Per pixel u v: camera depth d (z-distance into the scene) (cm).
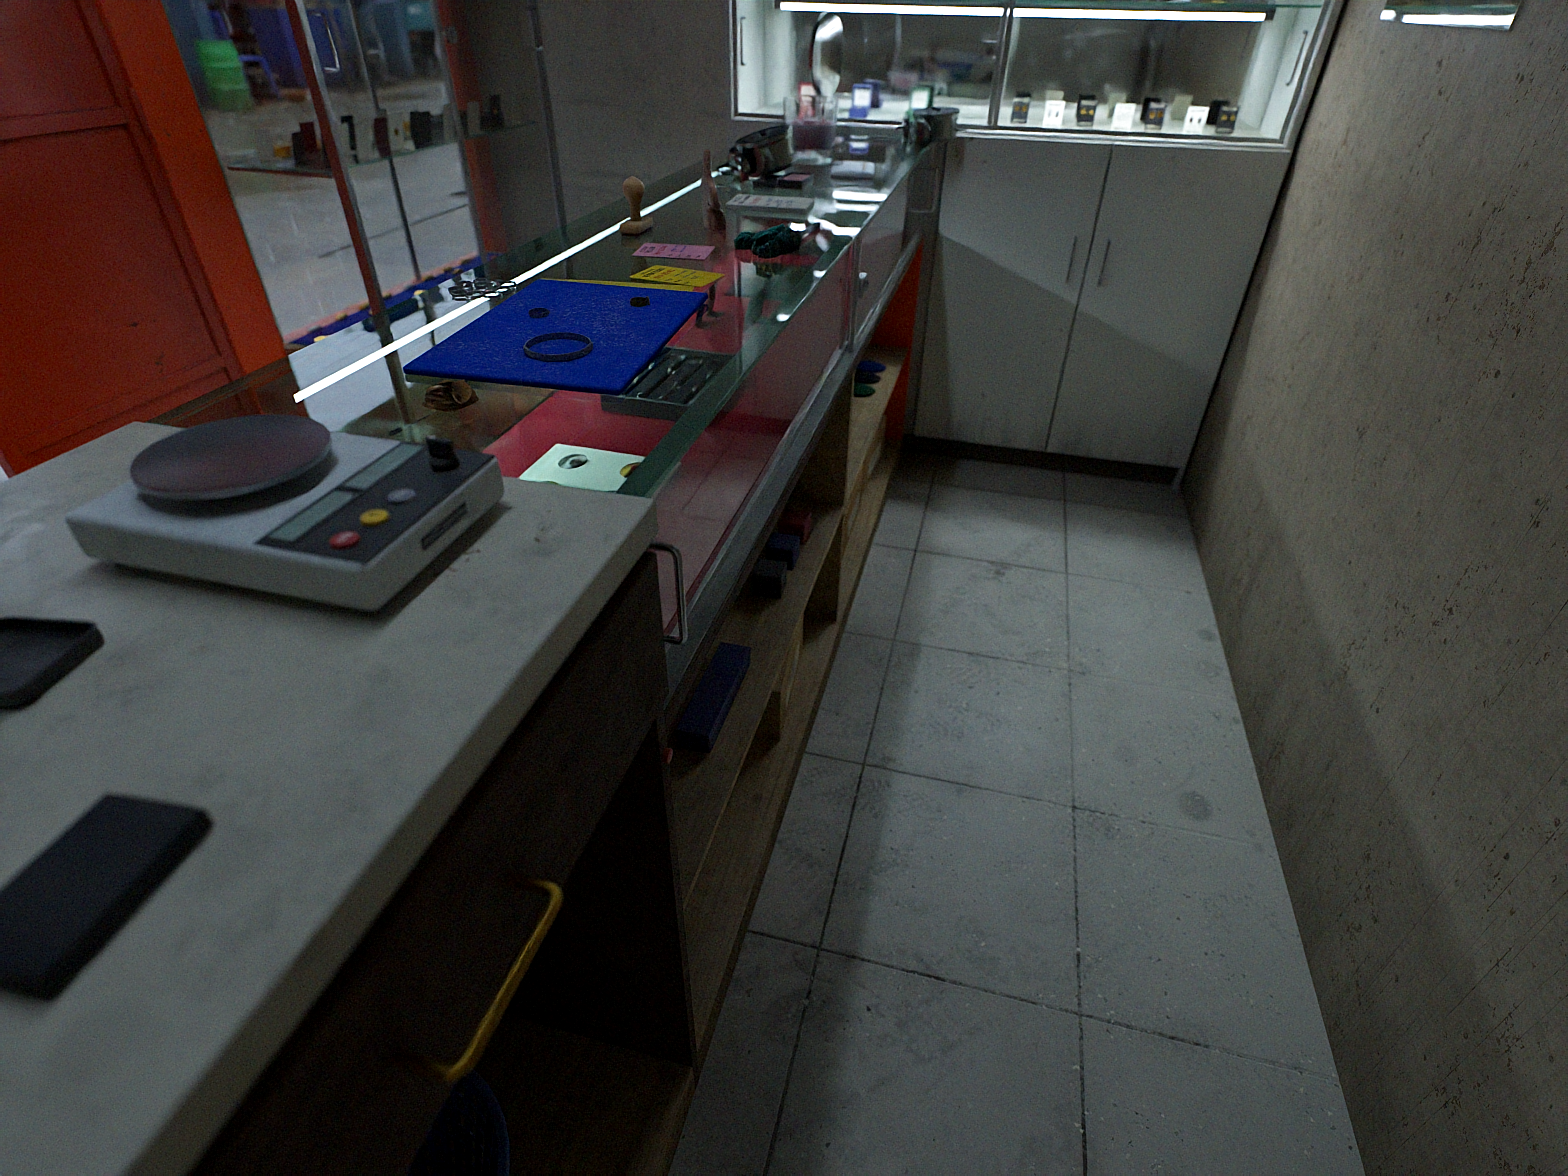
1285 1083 117.6
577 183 283.5
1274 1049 121.3
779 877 142.7
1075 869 145.2
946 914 137.6
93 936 32.2
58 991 31.1
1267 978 129.9
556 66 264.4
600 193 283.5
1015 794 158.4
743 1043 120.3
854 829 151.1
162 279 183.6
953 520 240.3
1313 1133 112.5
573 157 279.0
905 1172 107.7
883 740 169.2
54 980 30.9
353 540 48.5
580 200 286.5
